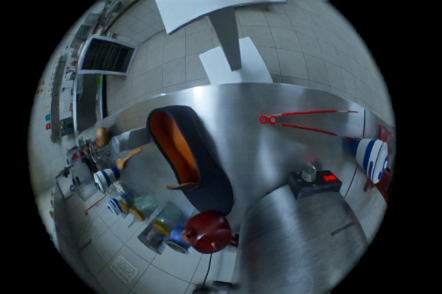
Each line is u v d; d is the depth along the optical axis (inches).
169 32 6.42
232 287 3.06
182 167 8.80
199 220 7.13
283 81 29.26
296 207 5.07
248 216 8.41
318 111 5.22
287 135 7.30
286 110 6.81
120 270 6.03
